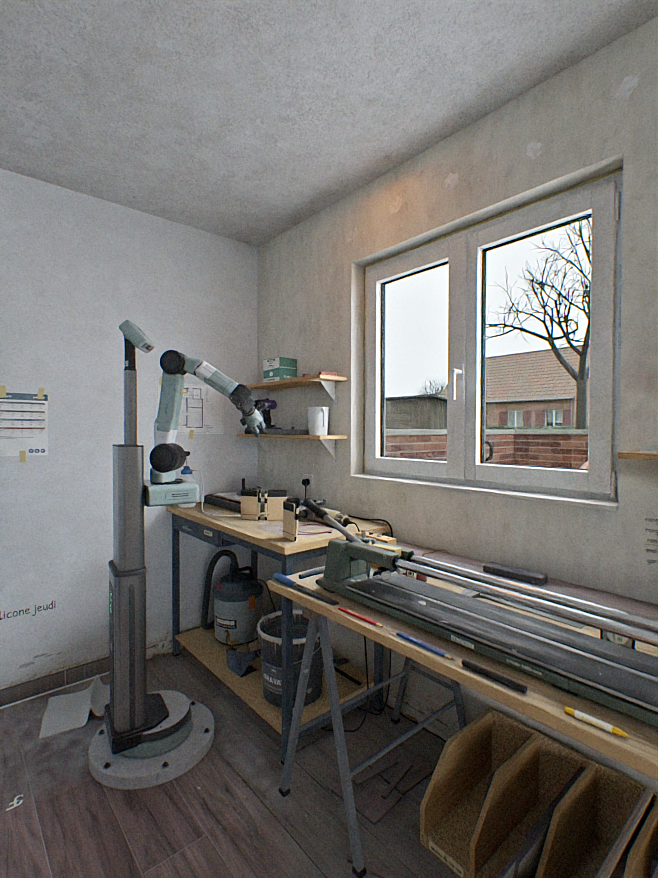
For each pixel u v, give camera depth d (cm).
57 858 135.5
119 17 130.3
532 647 100.8
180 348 262.4
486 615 118.1
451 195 182.5
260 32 135.1
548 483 160.8
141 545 172.9
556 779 148.4
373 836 143.1
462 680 98.5
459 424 187.1
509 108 163.5
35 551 217.1
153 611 254.6
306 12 128.6
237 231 271.4
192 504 252.7
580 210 151.9
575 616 95.0
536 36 136.3
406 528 202.2
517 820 143.0
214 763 174.1
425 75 151.4
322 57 144.2
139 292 246.9
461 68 148.5
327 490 243.7
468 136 176.4
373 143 187.5
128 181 216.8
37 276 215.9
